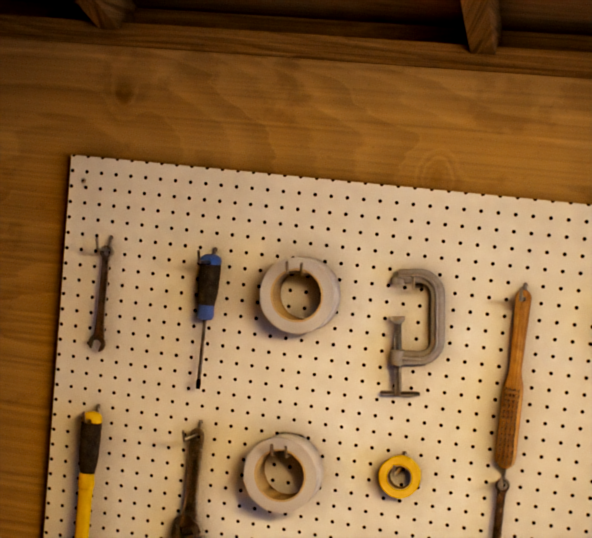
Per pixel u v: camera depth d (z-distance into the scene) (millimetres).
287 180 1859
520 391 1767
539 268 1767
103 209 1943
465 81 1798
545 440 1784
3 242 2021
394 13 1851
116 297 1949
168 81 1922
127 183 1929
